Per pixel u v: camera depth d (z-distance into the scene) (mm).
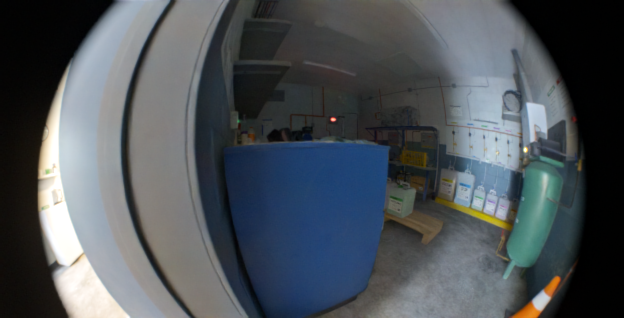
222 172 453
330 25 1194
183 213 139
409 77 2386
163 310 123
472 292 478
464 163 1965
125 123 66
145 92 73
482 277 534
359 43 1584
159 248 125
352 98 4399
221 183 409
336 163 494
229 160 359
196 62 98
